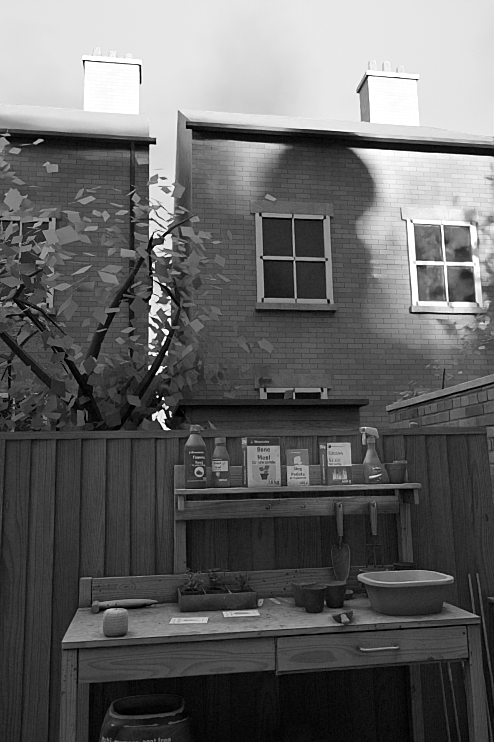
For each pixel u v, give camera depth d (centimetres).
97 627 202.5
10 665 233.7
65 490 247.2
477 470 274.8
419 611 210.4
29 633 236.8
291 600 239.3
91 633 194.8
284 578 247.5
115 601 229.3
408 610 209.6
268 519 257.0
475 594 264.9
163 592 239.7
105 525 247.6
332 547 249.3
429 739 252.6
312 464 263.7
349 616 201.8
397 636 200.7
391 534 264.4
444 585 213.1
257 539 255.5
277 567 255.0
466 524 269.6
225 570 238.8
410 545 257.5
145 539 248.5
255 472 243.2
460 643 203.4
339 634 198.0
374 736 248.9
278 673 194.0
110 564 245.3
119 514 248.6
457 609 217.4
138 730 197.9
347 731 247.8
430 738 252.6
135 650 188.9
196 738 239.1
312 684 249.1
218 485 242.6
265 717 244.4
